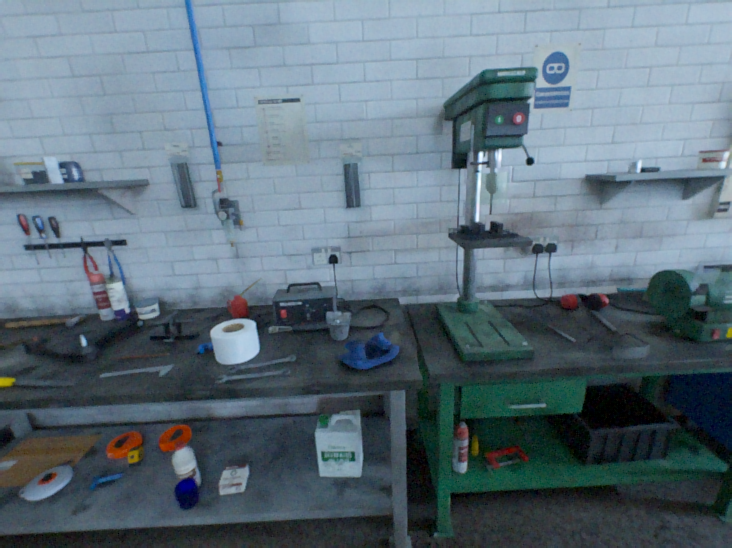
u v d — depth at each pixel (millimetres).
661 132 1504
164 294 1708
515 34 1375
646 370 1136
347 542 1412
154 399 1045
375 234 1629
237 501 1402
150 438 1769
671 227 1642
